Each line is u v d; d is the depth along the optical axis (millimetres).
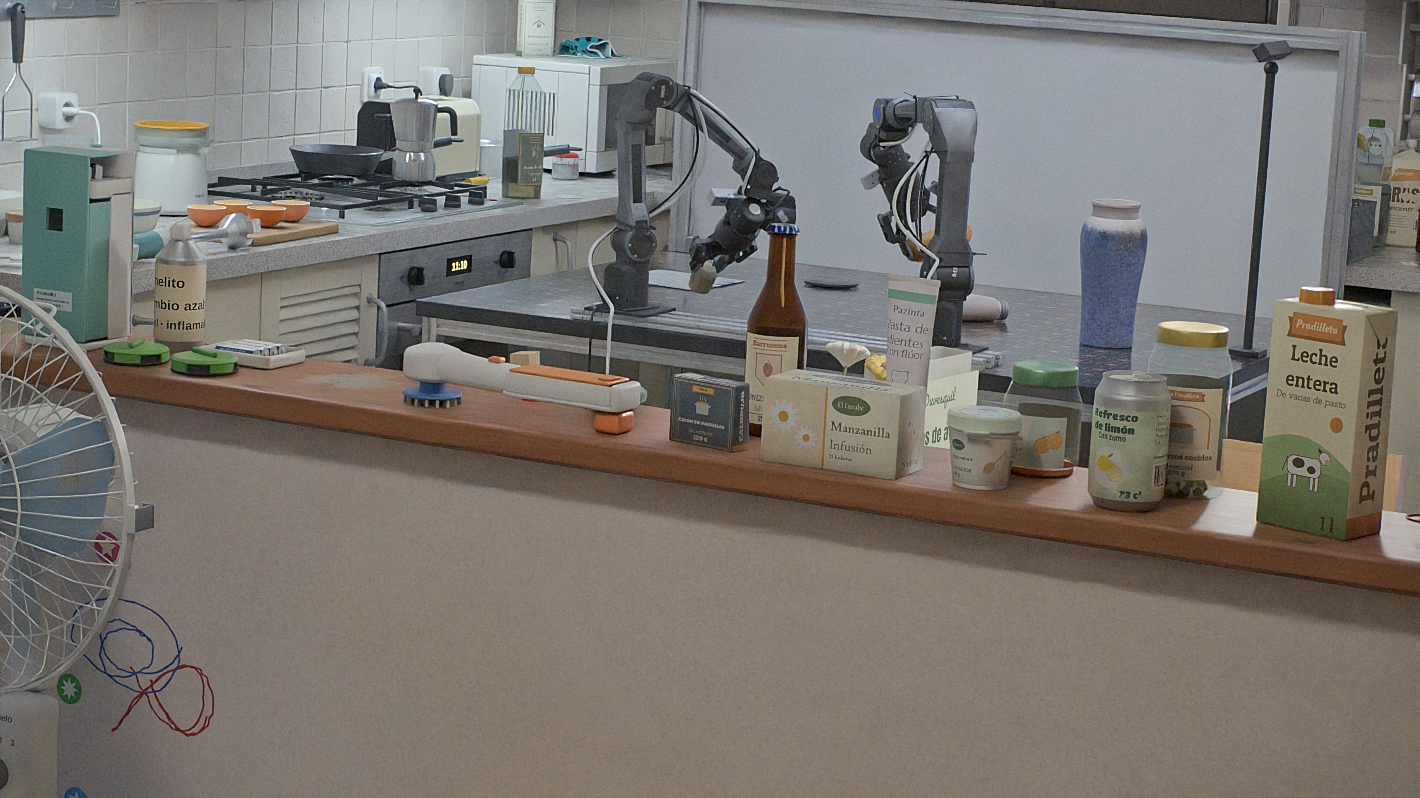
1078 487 2698
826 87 6525
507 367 2882
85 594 3141
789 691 2784
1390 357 2536
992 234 6399
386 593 2971
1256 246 5601
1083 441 6500
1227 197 6157
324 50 6687
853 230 6542
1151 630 2617
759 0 6525
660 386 6947
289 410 2945
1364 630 2531
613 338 5592
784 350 2834
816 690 2772
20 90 5772
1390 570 2474
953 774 2721
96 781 3169
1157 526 2563
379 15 6868
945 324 5307
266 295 5582
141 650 3118
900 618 2724
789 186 6596
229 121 6399
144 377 3021
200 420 3045
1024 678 2677
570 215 6503
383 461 2952
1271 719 2579
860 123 6501
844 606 2747
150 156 5889
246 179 6212
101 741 3158
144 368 3046
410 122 6317
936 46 6399
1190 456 2657
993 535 2672
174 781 3122
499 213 6247
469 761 2953
